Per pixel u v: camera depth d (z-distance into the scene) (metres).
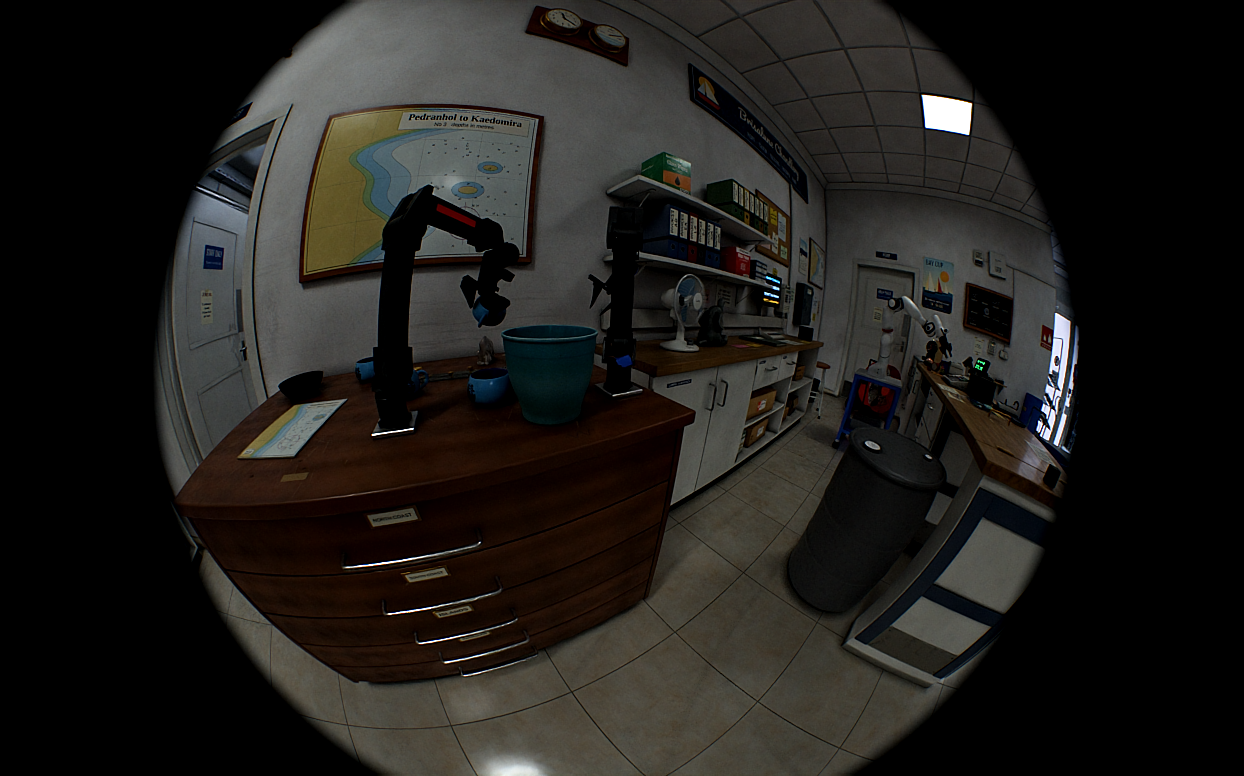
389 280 0.353
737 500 1.486
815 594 0.691
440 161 0.676
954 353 1.675
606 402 0.613
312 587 0.179
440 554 0.307
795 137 1.909
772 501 1.444
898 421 2.434
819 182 2.653
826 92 1.010
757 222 1.483
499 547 0.409
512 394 0.579
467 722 0.274
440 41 0.379
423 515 0.317
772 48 0.782
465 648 0.413
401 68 0.368
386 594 0.283
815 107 1.289
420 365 0.834
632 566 0.684
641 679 0.543
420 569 0.323
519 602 0.473
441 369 0.798
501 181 0.839
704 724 0.340
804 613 0.690
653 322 1.461
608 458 0.499
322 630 0.167
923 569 0.310
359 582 0.249
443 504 0.334
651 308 1.466
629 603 0.769
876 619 0.388
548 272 1.094
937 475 0.446
